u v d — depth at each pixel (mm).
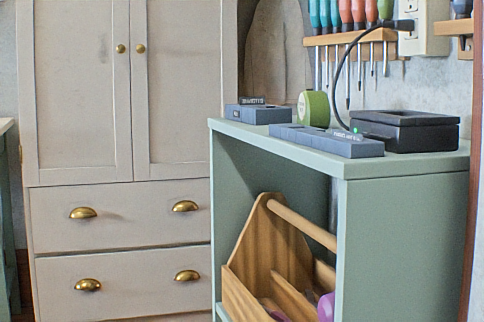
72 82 1989
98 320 2117
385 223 589
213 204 1114
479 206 570
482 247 567
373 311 599
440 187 603
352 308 591
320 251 1194
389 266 597
